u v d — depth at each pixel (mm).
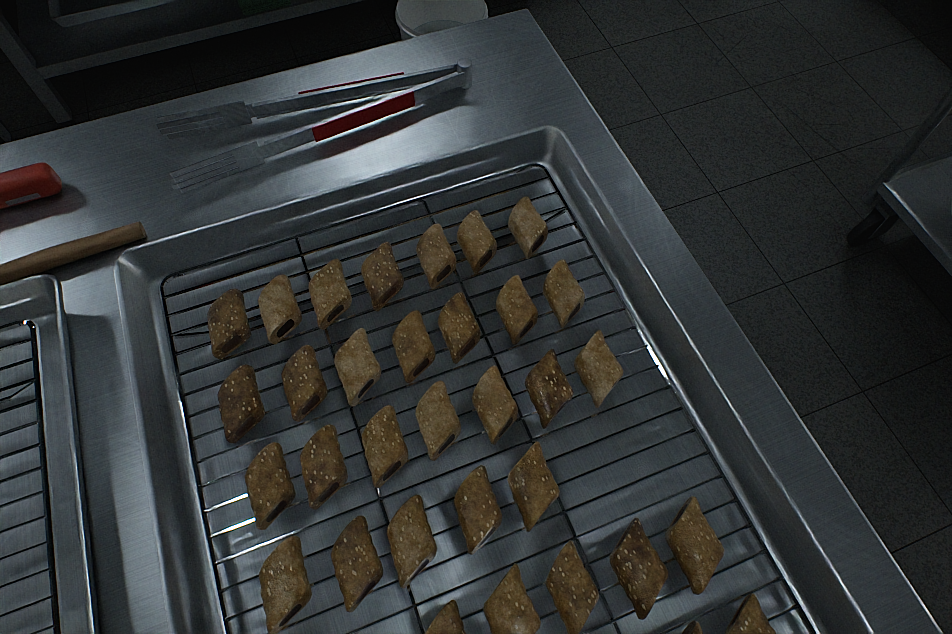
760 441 486
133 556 445
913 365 1460
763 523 453
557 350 520
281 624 397
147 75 1897
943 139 1790
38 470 452
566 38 1982
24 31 1689
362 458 477
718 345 524
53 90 1695
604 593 434
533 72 675
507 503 462
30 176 569
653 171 1729
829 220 1654
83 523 422
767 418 495
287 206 549
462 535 451
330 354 518
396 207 564
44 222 580
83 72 1902
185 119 614
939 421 1396
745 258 1597
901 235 1632
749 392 505
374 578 406
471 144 627
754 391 505
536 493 426
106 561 443
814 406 1412
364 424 469
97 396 501
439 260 512
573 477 450
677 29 2004
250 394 460
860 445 1370
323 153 621
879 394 1426
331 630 422
